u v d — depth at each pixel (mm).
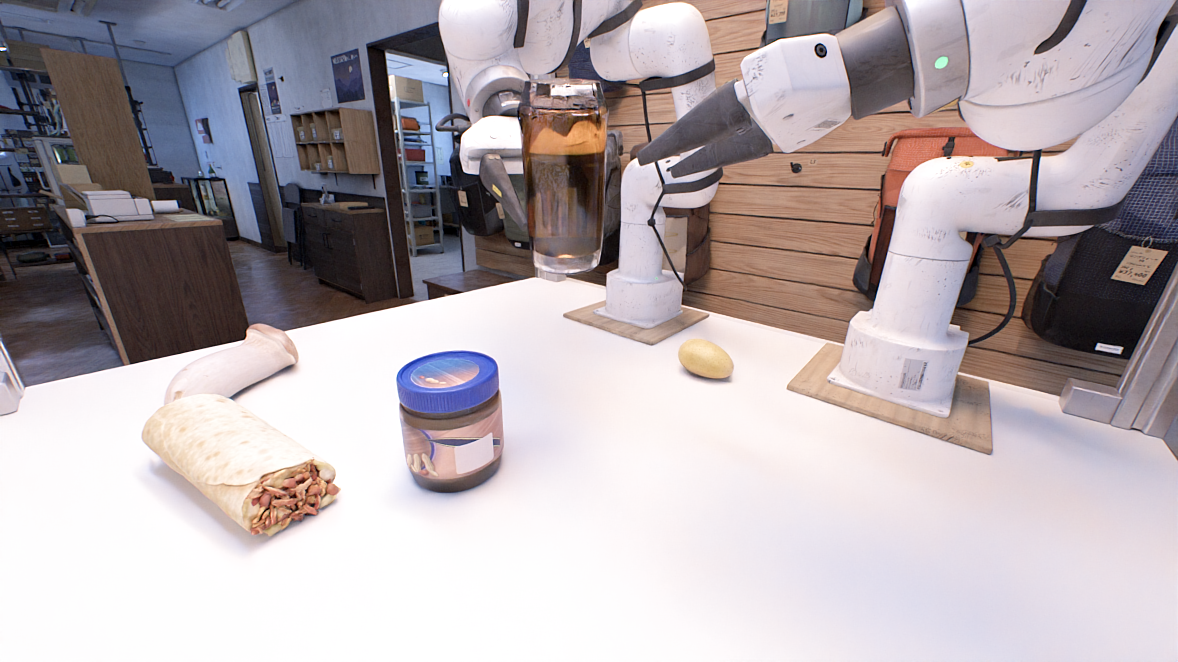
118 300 2034
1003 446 453
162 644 246
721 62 1725
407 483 377
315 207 3850
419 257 5709
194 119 6499
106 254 1972
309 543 314
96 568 291
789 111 243
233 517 304
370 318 779
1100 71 207
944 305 491
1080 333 1134
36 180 5559
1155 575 307
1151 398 477
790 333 770
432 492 367
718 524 342
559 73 2216
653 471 400
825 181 1607
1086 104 218
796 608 277
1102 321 1088
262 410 481
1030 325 1361
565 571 298
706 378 585
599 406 508
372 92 3344
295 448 347
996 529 344
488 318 796
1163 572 310
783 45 224
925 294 490
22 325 3060
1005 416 511
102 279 1979
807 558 313
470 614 268
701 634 260
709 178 634
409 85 5220
